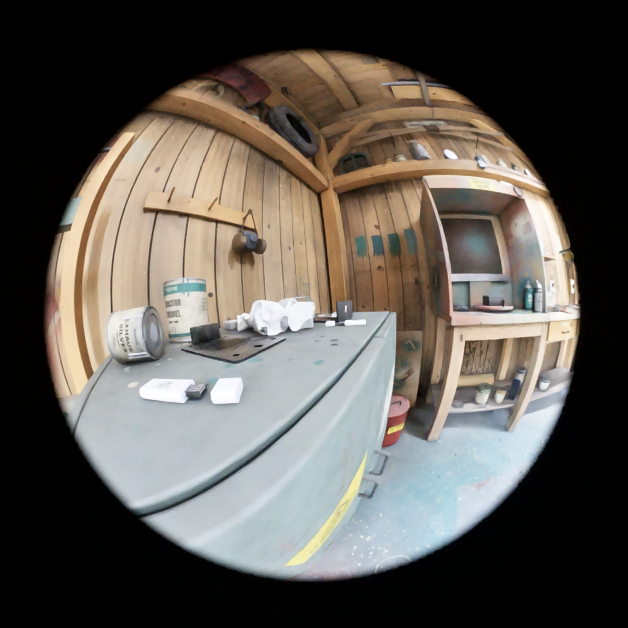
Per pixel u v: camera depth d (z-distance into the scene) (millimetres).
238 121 372
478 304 686
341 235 1348
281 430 65
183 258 463
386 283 1279
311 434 60
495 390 575
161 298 392
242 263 698
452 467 370
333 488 70
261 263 800
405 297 1206
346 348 179
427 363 1142
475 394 674
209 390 94
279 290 920
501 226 503
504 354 634
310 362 147
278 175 864
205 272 542
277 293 906
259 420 68
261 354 179
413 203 1010
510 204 285
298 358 160
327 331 286
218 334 268
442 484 299
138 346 113
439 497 229
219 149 448
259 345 210
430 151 715
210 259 557
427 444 638
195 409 69
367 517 280
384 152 987
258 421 67
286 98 514
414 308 1174
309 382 108
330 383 111
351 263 1423
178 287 243
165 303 242
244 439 53
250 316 318
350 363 148
